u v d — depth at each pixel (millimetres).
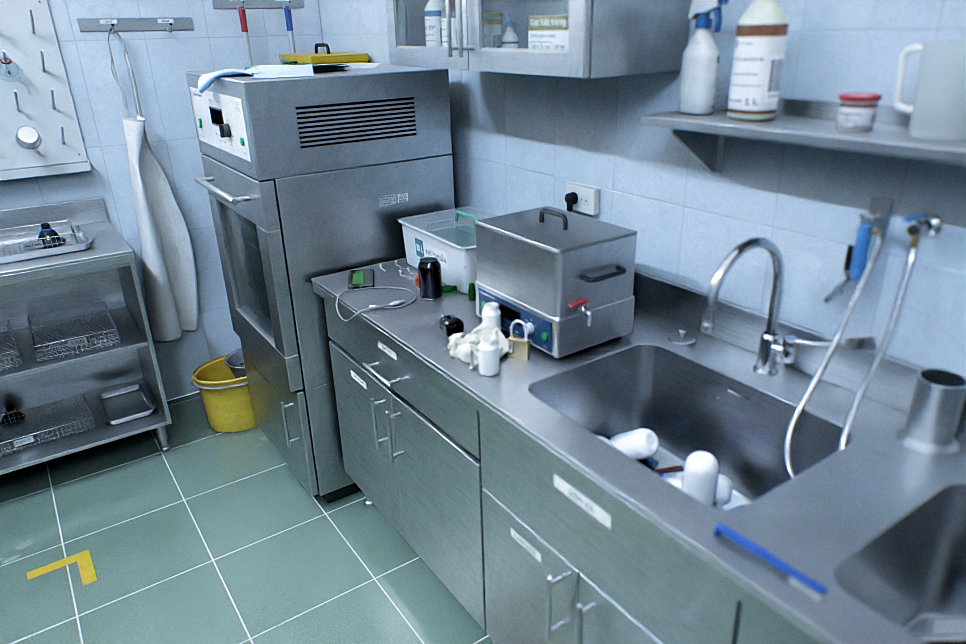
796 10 1396
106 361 3127
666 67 1603
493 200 2425
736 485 1599
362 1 2853
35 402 3018
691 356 1647
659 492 1178
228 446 2988
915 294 1339
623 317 1708
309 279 2261
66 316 2981
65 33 2708
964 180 1227
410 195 2376
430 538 2012
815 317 1522
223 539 2445
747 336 1659
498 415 1457
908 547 1159
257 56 3121
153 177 3005
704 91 1472
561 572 1460
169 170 3062
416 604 2147
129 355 3175
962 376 1256
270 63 3162
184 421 3189
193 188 3140
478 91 2342
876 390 1430
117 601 2197
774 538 1069
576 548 1390
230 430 3083
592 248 1572
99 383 3140
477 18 1728
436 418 1782
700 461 1441
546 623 1476
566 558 1430
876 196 1355
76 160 2845
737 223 1627
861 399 1333
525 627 1655
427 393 1791
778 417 1469
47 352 2672
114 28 2721
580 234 1634
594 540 1332
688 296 1778
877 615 931
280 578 2265
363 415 2228
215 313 3373
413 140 2318
